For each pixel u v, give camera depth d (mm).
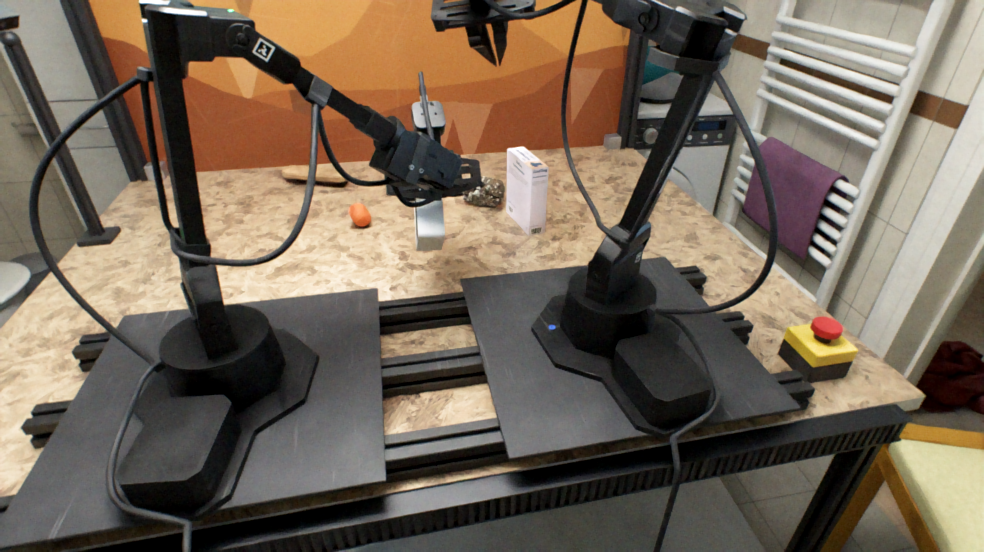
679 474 606
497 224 1193
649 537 1187
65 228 2187
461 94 1454
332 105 601
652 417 642
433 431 656
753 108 1777
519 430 651
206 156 1399
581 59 1474
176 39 489
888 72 1185
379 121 639
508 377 727
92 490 575
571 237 1148
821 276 1554
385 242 1120
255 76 1324
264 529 594
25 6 1532
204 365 619
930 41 1103
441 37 1368
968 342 2124
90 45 1186
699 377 654
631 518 1224
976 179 1103
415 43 1362
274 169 1437
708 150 1856
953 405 1796
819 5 1466
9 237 2163
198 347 645
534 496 646
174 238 591
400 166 679
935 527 981
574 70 1486
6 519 546
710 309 626
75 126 535
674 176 1835
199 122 1352
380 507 618
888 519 1484
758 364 755
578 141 1602
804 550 992
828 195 1383
